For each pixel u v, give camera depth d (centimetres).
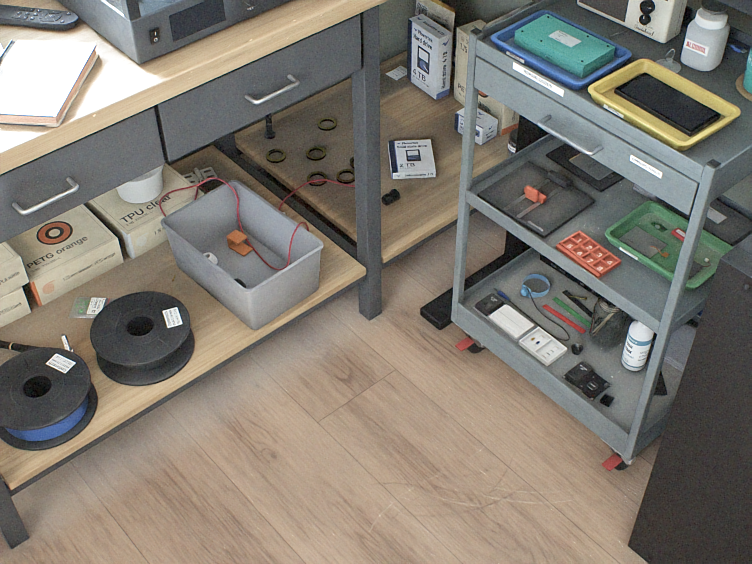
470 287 218.2
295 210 239.0
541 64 163.0
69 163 151.5
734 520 163.5
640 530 186.3
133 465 206.6
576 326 211.8
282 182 245.6
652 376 175.7
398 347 229.0
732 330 143.3
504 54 166.0
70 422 189.6
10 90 148.6
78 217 223.8
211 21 160.1
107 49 160.3
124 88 152.5
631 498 200.0
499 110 252.0
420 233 230.0
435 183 242.8
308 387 220.9
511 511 198.1
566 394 199.6
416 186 242.0
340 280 219.3
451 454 207.9
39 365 193.8
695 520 171.7
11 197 147.8
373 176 205.6
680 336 208.4
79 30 164.5
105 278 220.4
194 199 227.8
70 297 216.3
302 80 175.2
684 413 160.3
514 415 214.9
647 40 172.0
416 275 245.5
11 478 183.5
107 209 225.7
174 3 153.8
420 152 248.2
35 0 171.6
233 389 220.7
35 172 148.2
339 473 204.8
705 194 146.4
